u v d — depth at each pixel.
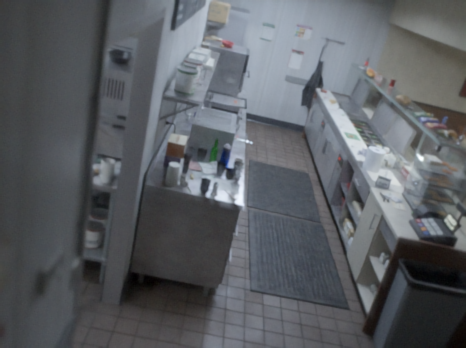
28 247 1.320
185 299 3.823
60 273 1.721
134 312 3.557
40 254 1.440
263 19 8.100
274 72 8.439
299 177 6.756
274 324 3.796
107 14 1.541
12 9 0.932
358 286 4.340
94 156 1.828
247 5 8.018
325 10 8.029
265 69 8.421
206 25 6.879
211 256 3.708
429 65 8.350
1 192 1.064
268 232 5.106
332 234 5.430
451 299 3.451
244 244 4.793
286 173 6.780
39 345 1.647
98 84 1.627
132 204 3.262
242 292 4.076
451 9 5.759
